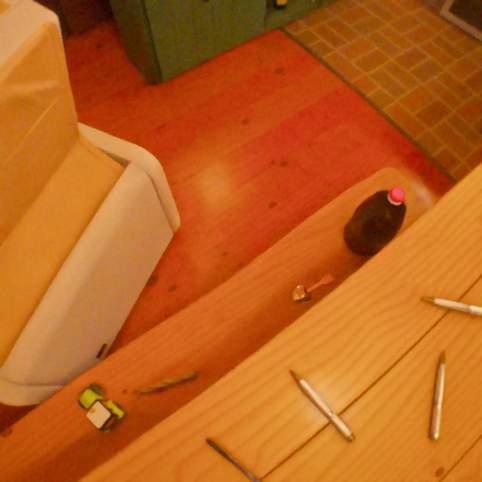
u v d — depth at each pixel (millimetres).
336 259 960
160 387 826
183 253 1444
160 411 816
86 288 941
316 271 947
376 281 622
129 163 1028
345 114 1716
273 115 1707
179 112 1711
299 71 1822
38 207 869
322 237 983
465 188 696
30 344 817
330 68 1832
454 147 1658
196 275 1411
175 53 1579
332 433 530
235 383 559
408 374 563
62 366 973
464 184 699
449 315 599
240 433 531
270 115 1706
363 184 1047
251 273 944
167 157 1613
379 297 612
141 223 1109
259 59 1853
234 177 1575
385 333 589
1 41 482
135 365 855
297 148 1635
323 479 505
